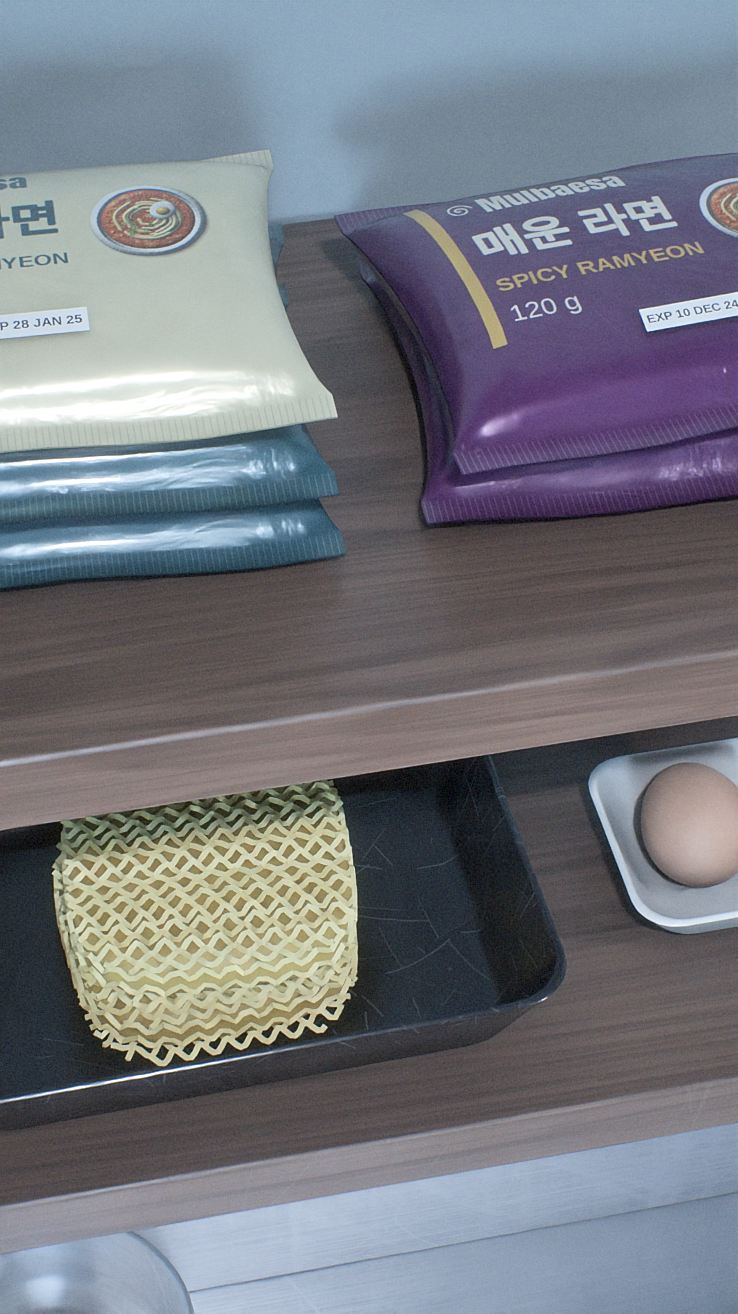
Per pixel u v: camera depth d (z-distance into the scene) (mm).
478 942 1113
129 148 990
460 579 888
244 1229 1388
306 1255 1413
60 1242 1057
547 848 1162
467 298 898
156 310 845
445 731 862
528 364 877
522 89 1008
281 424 836
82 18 953
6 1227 1045
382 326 978
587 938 1128
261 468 861
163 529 879
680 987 1110
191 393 838
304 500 857
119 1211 1052
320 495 857
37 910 1126
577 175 1038
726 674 871
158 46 966
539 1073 1081
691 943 1126
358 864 1143
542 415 872
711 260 907
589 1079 1079
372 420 942
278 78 984
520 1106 1070
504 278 901
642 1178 1430
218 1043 1079
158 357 836
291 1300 1411
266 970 1055
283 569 891
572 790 1185
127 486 857
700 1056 1087
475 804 1136
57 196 883
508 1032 1095
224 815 1100
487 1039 1078
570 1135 1080
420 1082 1078
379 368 962
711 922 1103
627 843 1148
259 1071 1048
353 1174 1067
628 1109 1077
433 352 901
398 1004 1093
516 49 997
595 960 1120
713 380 883
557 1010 1102
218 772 853
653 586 886
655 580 888
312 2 967
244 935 1054
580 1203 1433
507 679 857
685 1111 1085
